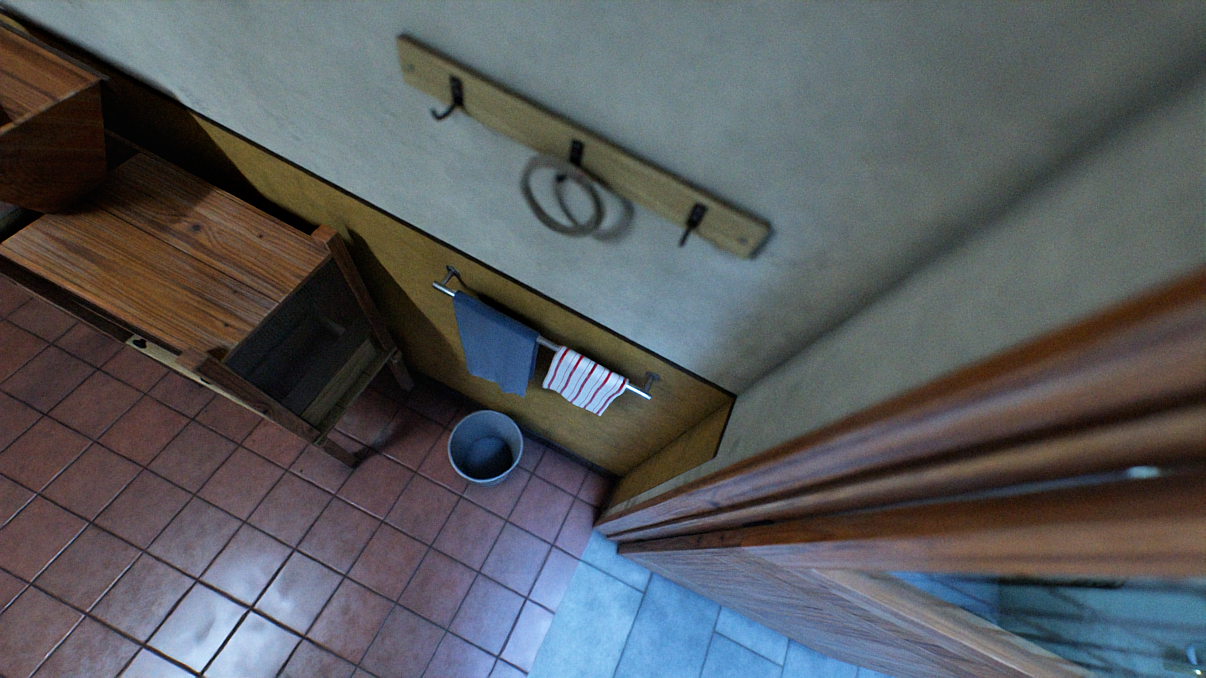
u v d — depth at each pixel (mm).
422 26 542
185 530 1547
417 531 1686
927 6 341
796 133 456
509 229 796
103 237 940
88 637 1390
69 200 937
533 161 577
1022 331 339
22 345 1673
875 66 384
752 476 669
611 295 824
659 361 941
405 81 601
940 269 477
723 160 514
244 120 882
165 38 780
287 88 746
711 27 413
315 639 1498
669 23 425
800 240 556
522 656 1595
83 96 818
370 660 1505
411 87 628
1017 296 361
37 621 1382
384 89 653
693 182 555
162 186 1013
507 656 1586
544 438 1824
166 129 1059
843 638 1260
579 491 1864
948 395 366
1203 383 264
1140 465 334
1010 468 401
